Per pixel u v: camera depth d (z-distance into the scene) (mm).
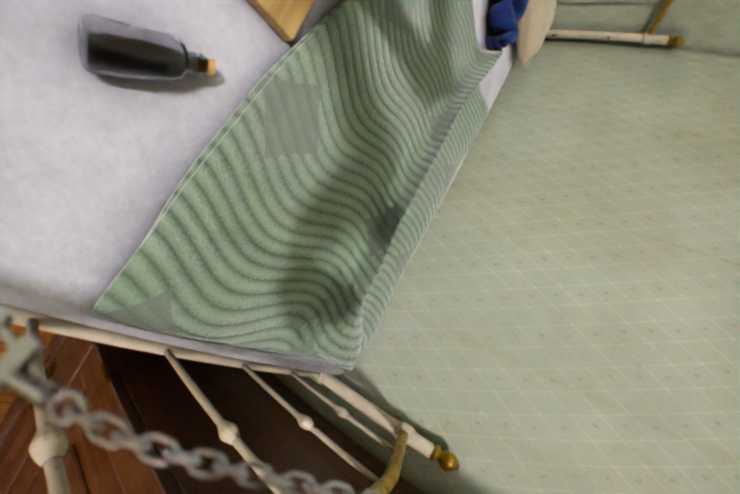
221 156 262
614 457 530
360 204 494
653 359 585
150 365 498
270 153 308
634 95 938
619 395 581
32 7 129
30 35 134
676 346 575
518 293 785
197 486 301
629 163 829
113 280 221
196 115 248
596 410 587
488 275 841
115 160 206
